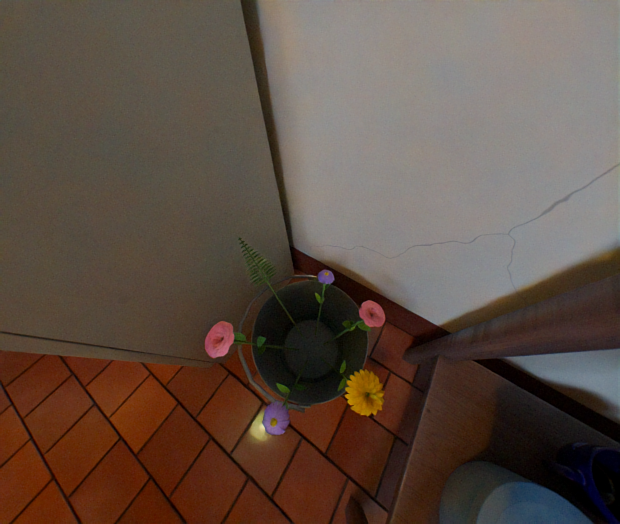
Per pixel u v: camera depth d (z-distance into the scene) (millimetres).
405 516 333
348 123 286
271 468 525
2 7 123
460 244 329
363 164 320
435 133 238
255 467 526
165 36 188
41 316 208
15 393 624
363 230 435
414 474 359
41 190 169
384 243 429
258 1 239
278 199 471
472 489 309
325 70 253
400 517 333
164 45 191
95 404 612
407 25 189
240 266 469
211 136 269
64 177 177
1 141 144
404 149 270
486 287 364
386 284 544
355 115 273
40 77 145
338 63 241
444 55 190
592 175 194
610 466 340
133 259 259
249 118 305
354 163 328
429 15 178
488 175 240
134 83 186
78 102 164
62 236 193
